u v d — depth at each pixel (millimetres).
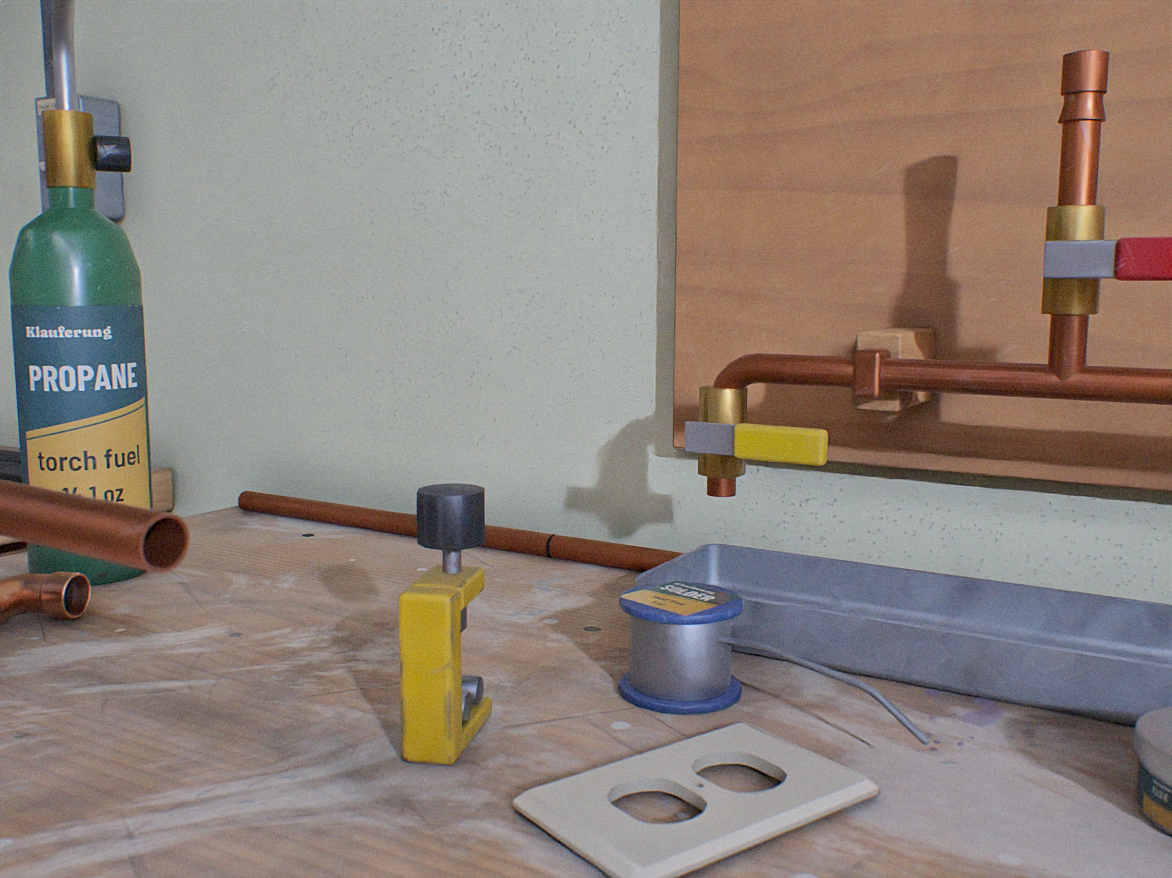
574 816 369
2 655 549
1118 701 464
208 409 957
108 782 411
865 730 460
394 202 825
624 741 449
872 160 618
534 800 380
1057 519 609
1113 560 597
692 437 574
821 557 628
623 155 722
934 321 611
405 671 422
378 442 860
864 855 360
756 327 665
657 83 703
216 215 925
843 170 627
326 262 867
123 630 589
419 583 432
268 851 361
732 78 655
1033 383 506
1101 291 566
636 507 747
